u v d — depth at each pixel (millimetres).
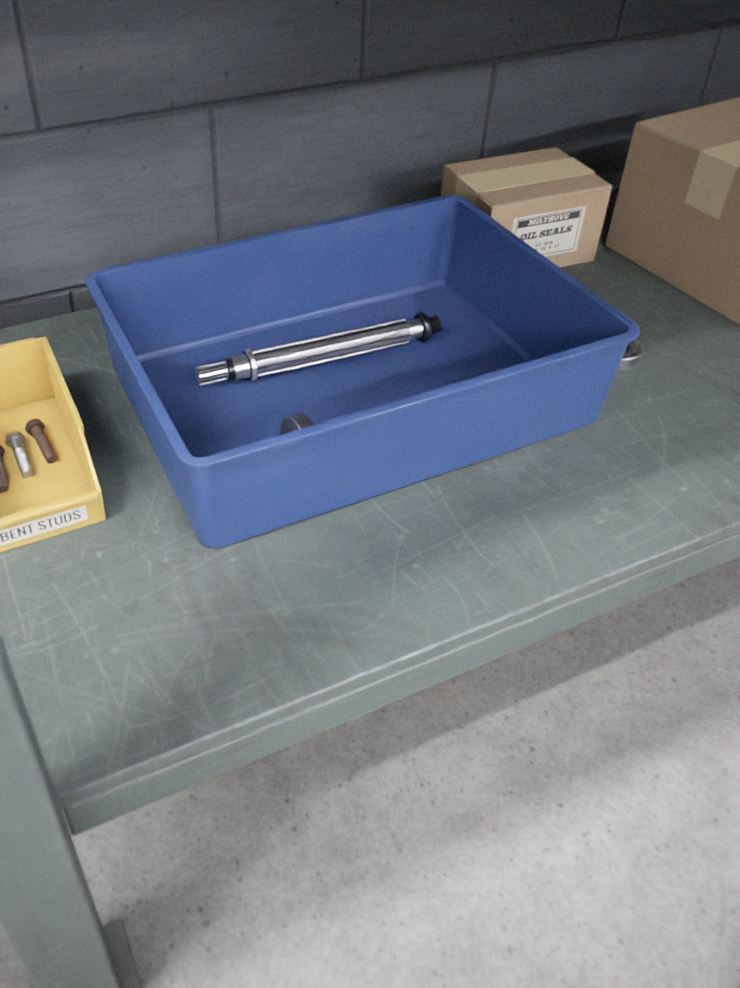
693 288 1022
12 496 766
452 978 695
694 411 864
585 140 1328
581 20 1198
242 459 664
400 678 658
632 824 790
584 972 698
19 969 700
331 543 730
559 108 1271
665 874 756
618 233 1097
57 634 659
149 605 680
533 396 772
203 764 611
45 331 974
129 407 870
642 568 720
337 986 691
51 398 873
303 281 961
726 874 756
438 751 844
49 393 870
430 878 754
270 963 703
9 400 855
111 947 705
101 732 597
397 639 655
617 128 1341
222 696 618
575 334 852
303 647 650
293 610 676
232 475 670
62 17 923
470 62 1164
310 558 717
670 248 1033
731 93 1399
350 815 796
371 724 867
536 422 800
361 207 1227
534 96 1240
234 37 1012
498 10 1136
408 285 1026
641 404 872
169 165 1070
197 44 999
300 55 1058
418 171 1232
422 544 729
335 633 660
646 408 867
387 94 1139
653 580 742
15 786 447
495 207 992
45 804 467
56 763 579
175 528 743
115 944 707
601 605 729
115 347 837
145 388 713
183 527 744
